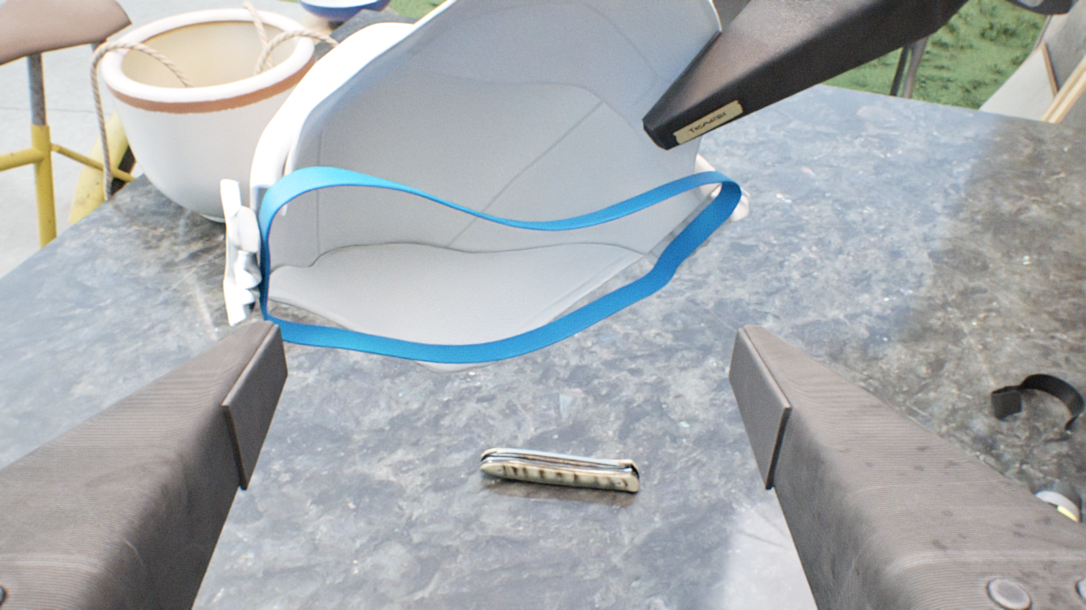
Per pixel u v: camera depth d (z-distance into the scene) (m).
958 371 0.667
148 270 0.751
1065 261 0.779
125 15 1.255
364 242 0.267
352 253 0.261
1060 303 0.732
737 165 0.901
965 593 0.088
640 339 0.690
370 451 0.597
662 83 0.218
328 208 0.232
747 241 0.796
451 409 0.629
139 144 0.721
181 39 0.800
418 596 0.512
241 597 0.510
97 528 0.093
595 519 0.556
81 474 0.103
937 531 0.096
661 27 0.200
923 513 0.100
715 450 0.602
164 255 0.768
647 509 0.563
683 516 0.559
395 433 0.610
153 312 0.708
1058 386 0.640
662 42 0.206
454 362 0.212
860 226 0.817
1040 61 2.454
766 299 0.731
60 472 0.103
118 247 0.776
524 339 0.233
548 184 0.265
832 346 0.687
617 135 0.250
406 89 0.209
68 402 0.629
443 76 0.209
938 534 0.096
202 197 0.743
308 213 0.216
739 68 0.191
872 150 0.929
